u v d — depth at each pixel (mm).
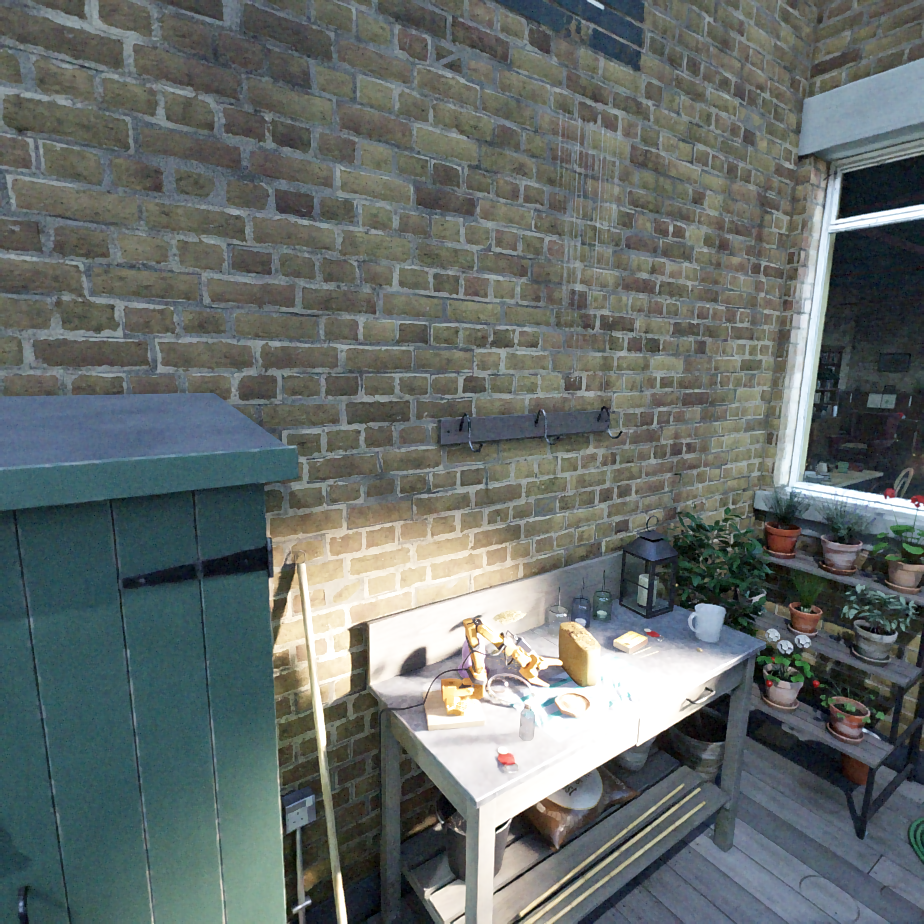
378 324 1545
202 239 1265
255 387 1382
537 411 1945
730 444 2718
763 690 2544
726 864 2069
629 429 2258
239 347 1347
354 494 1588
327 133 1385
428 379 1668
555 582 2087
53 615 777
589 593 2214
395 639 1705
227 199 1282
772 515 2915
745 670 1982
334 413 1516
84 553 787
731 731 2049
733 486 2805
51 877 829
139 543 825
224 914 1003
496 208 1713
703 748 2366
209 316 1299
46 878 825
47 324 1128
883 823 2267
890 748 2211
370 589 1669
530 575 2055
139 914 913
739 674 1973
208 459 794
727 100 2277
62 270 1127
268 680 977
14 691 765
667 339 2303
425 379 1660
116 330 1198
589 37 1817
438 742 1434
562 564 2149
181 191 1228
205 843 958
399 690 1658
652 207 2121
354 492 1588
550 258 1870
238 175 1288
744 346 2651
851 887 1986
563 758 1406
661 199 2143
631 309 2141
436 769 1468
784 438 2909
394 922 1819
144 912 917
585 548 2217
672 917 1867
